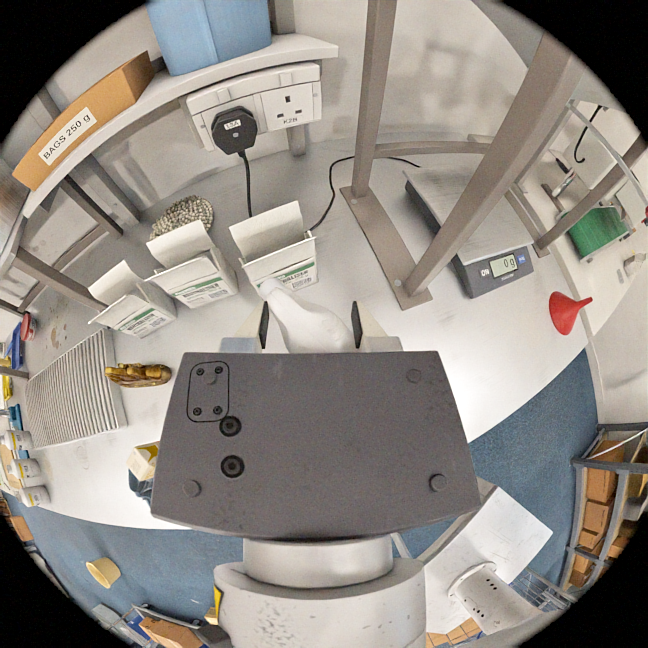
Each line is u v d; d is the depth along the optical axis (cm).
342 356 10.5
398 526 6.0
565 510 93.1
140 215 46.1
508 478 108.0
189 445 7.5
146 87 14.9
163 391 36.7
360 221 42.9
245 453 7.6
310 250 30.8
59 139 9.4
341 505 6.6
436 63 29.1
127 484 32.0
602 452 79.6
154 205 46.5
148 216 45.8
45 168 10.8
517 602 11.7
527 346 37.8
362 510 6.4
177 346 38.5
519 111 7.9
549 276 41.4
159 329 39.2
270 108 20.6
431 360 10.5
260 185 46.3
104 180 30.2
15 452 29.0
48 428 30.6
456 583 26.5
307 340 13.4
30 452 30.1
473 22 13.3
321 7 14.8
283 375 9.8
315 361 10.3
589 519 68.0
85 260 44.0
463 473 7.1
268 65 15.4
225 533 5.6
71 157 12.3
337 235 42.9
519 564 26.1
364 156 33.9
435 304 39.8
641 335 63.4
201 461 7.1
